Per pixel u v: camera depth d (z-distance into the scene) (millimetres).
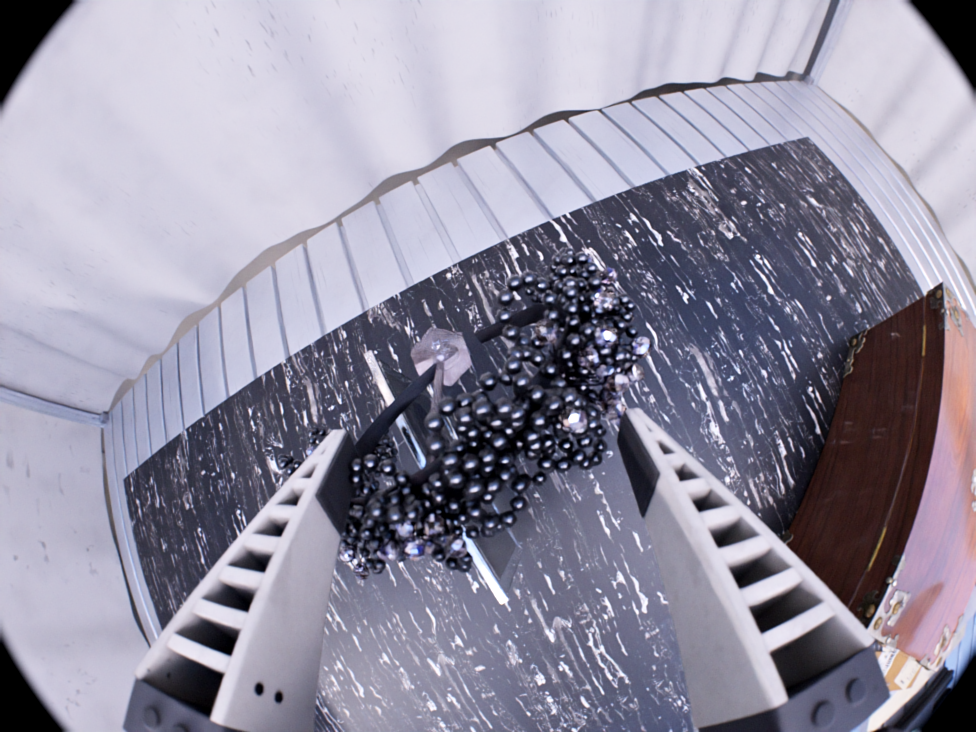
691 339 328
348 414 365
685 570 58
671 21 309
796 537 240
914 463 132
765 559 50
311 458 85
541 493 316
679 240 357
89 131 142
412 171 555
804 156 362
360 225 431
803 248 329
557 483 316
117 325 351
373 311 392
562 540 302
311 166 354
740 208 356
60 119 101
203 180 302
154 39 120
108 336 363
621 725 234
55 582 208
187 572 347
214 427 394
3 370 200
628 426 91
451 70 329
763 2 250
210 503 367
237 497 363
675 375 323
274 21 180
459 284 382
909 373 170
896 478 146
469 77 342
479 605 296
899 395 177
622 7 271
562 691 258
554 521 308
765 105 399
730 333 323
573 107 432
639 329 340
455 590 304
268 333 413
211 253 396
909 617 87
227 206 356
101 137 159
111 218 234
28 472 241
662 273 350
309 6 190
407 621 300
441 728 260
